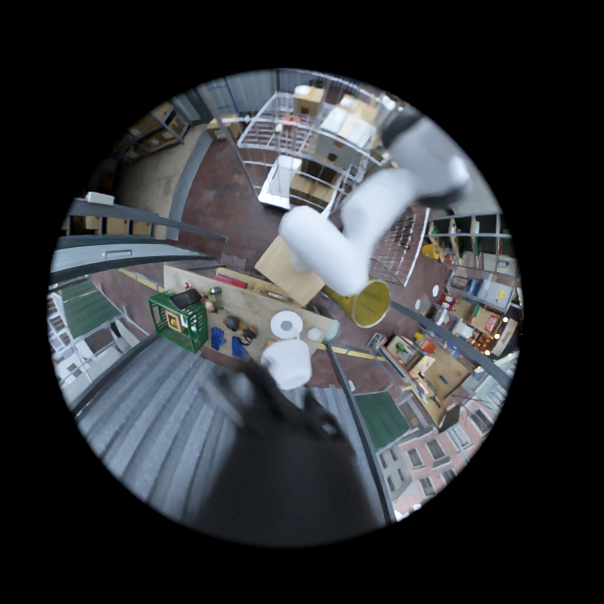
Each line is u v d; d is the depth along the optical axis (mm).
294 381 309
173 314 526
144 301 1479
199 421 318
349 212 157
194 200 855
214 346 704
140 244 585
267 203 867
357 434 432
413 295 1382
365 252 170
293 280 583
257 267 554
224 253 1215
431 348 1444
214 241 1141
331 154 222
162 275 1276
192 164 558
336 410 618
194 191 791
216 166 662
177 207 847
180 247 1059
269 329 649
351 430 465
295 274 569
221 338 673
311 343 693
